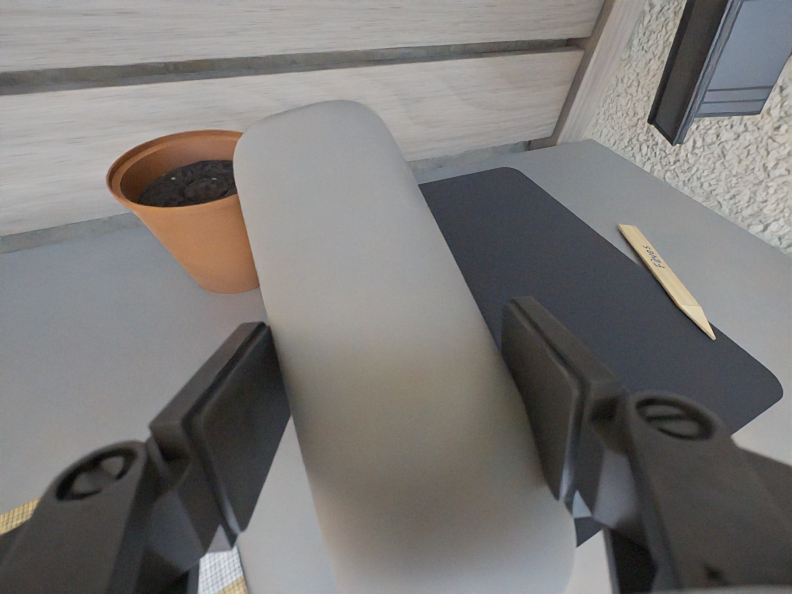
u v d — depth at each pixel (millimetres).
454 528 67
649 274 273
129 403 185
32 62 199
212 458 58
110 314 221
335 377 76
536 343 70
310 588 140
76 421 177
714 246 309
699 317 242
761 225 366
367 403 74
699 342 231
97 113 228
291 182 97
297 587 140
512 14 301
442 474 70
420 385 75
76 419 177
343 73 276
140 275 245
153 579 51
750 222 374
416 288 84
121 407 183
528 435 76
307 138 105
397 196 96
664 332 235
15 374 191
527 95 370
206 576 139
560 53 350
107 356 202
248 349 77
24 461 163
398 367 77
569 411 58
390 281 84
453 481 69
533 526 68
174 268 251
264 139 106
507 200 331
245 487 68
